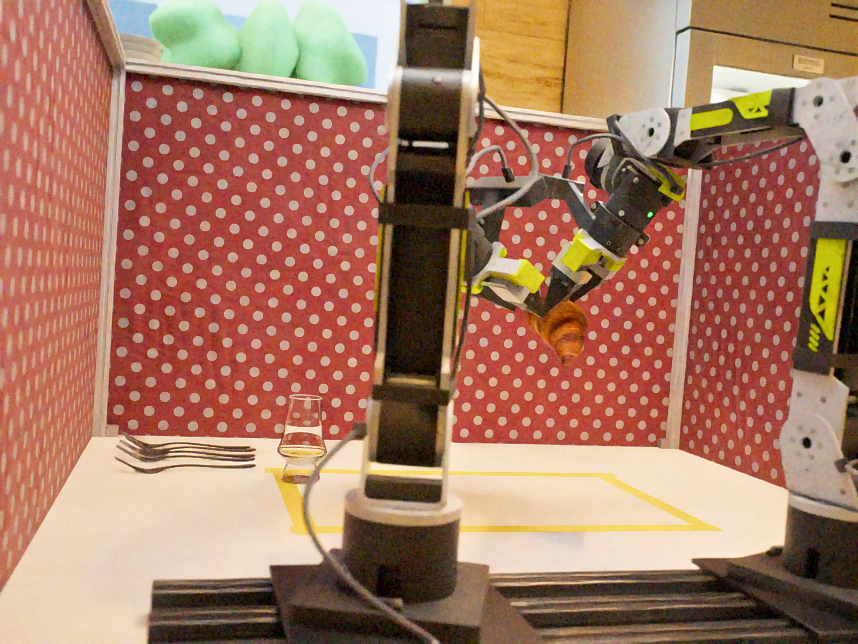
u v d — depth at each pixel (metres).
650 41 2.052
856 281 0.830
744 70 1.938
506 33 2.505
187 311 1.482
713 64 1.916
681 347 1.712
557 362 1.666
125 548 0.886
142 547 0.893
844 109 0.780
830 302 0.784
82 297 1.196
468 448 1.573
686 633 0.686
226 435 1.512
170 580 0.721
